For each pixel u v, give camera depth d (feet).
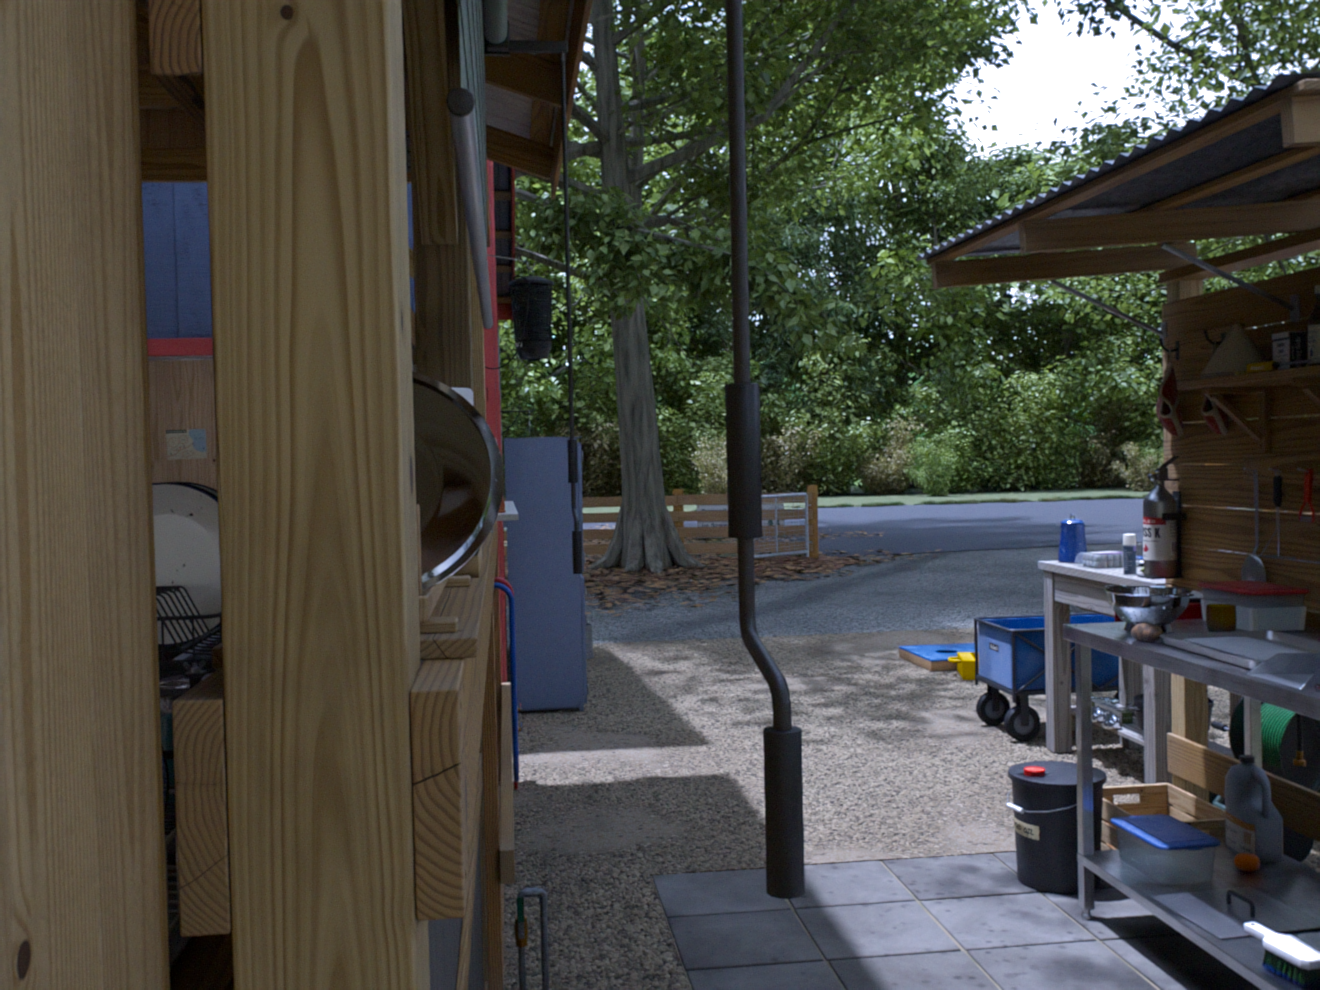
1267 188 11.790
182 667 5.712
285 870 3.176
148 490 3.086
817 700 24.126
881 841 15.243
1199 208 12.043
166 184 21.597
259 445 3.142
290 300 3.142
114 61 2.904
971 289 146.516
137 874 2.912
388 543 3.187
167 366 30.170
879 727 21.651
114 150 2.885
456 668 3.532
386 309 3.172
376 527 3.182
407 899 3.215
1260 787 12.328
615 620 36.661
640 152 72.285
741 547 2.944
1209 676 9.976
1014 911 12.833
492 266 22.254
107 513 2.764
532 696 23.385
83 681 2.579
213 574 6.680
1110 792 14.514
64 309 2.526
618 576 48.430
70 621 2.513
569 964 11.785
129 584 2.911
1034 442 137.758
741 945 12.099
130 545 2.926
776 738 2.574
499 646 18.213
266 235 3.131
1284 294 12.434
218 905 3.158
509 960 11.897
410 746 3.218
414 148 9.715
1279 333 11.910
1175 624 12.405
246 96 3.117
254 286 3.131
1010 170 162.756
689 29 46.745
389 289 3.171
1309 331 11.484
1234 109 8.327
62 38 2.557
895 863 14.418
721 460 130.874
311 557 3.164
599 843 15.417
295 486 3.155
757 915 12.879
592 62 51.035
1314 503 12.059
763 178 61.034
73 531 2.544
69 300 2.557
